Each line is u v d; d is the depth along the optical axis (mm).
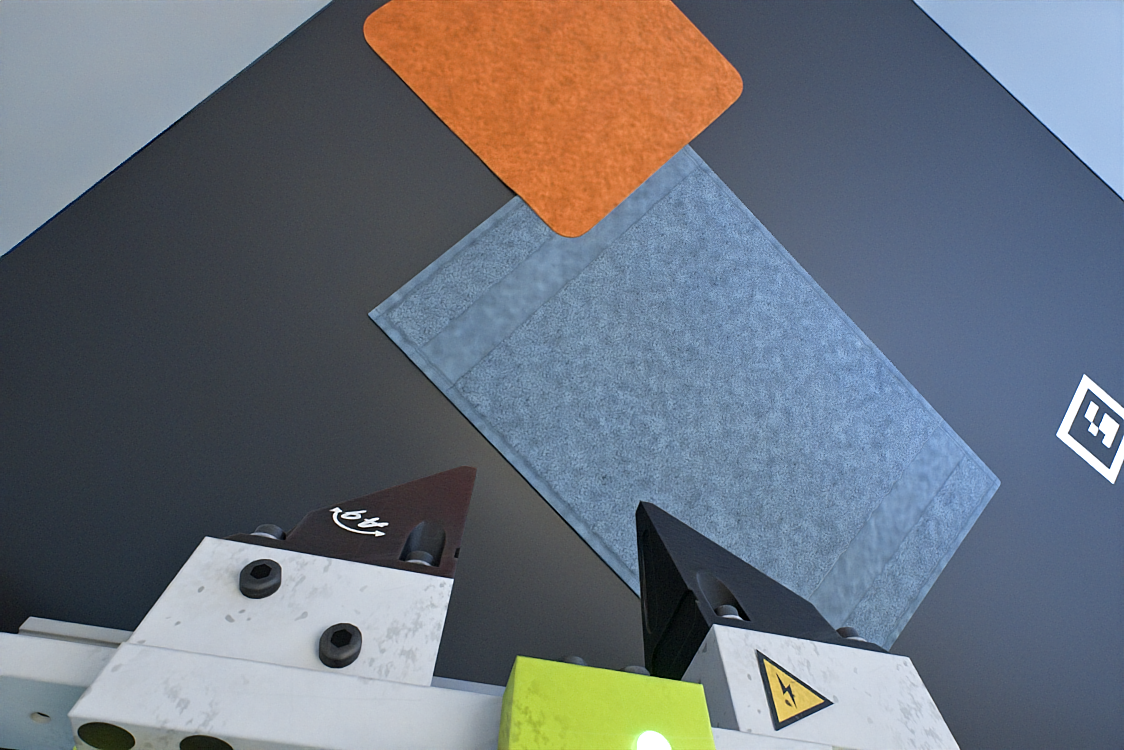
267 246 409
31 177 349
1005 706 478
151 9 337
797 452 470
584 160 469
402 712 81
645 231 474
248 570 91
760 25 543
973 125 583
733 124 517
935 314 531
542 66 480
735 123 517
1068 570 516
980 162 576
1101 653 509
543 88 477
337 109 437
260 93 426
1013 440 527
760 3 548
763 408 470
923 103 573
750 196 508
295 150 425
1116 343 576
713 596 130
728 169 507
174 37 362
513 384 427
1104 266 590
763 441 465
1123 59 524
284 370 397
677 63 512
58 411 363
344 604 94
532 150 465
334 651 84
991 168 578
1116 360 572
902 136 559
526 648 402
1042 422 538
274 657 84
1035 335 554
